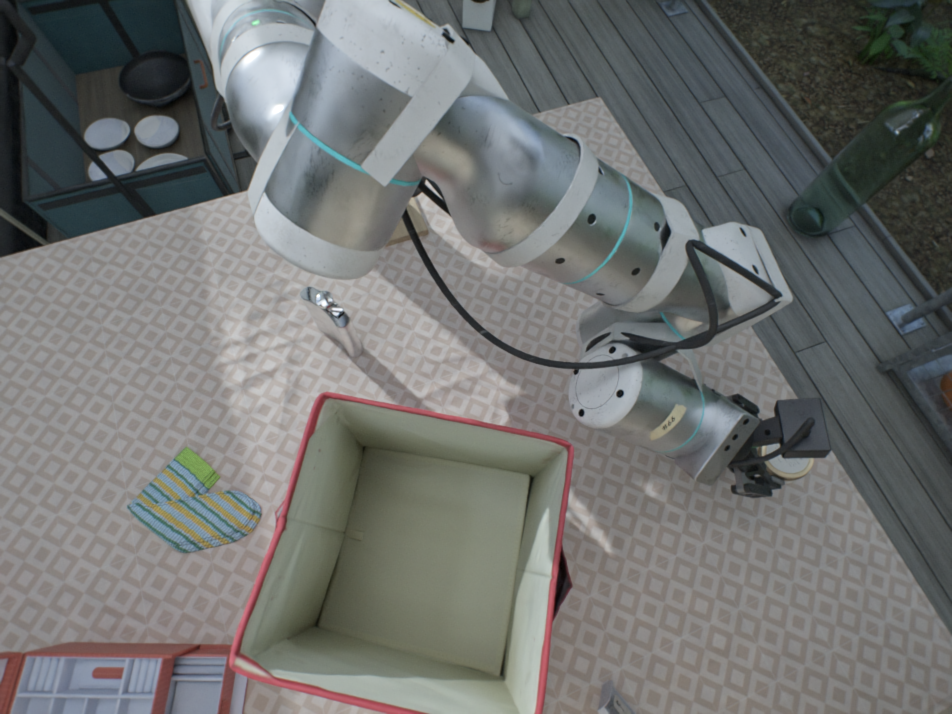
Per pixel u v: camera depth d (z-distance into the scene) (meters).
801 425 0.577
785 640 0.709
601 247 0.384
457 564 0.687
